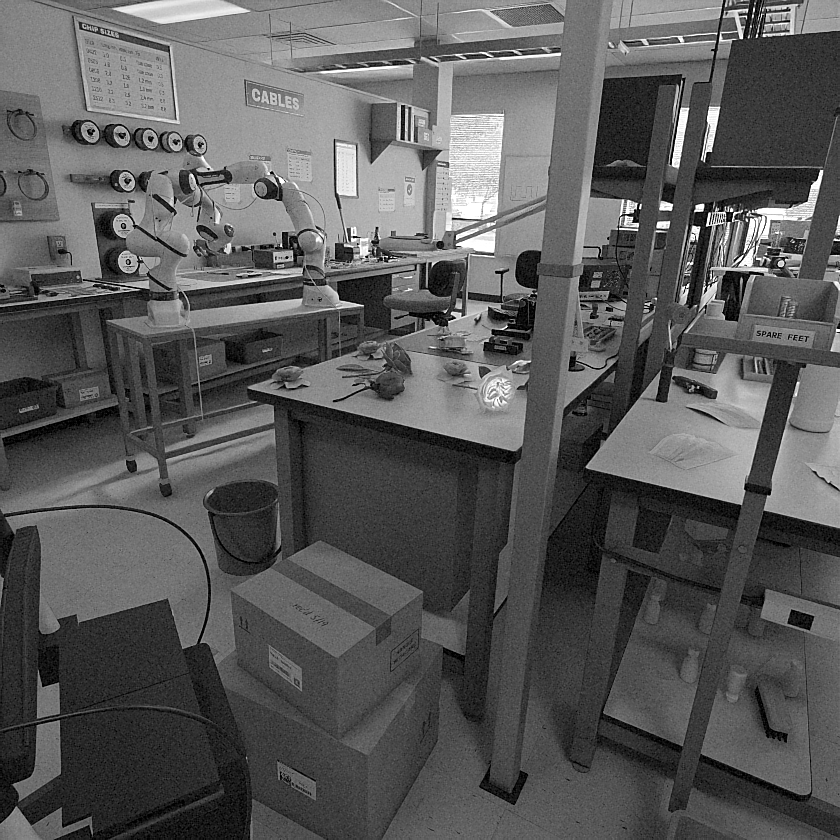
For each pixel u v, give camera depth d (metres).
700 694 1.144
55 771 1.411
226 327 2.693
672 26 3.848
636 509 1.205
